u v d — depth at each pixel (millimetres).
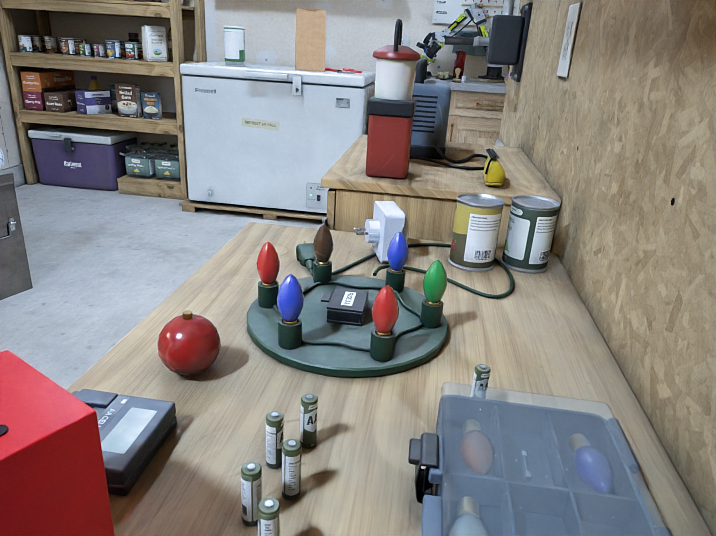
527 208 865
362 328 667
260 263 680
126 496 422
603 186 777
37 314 2219
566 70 1056
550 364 638
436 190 1024
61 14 3955
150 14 3413
